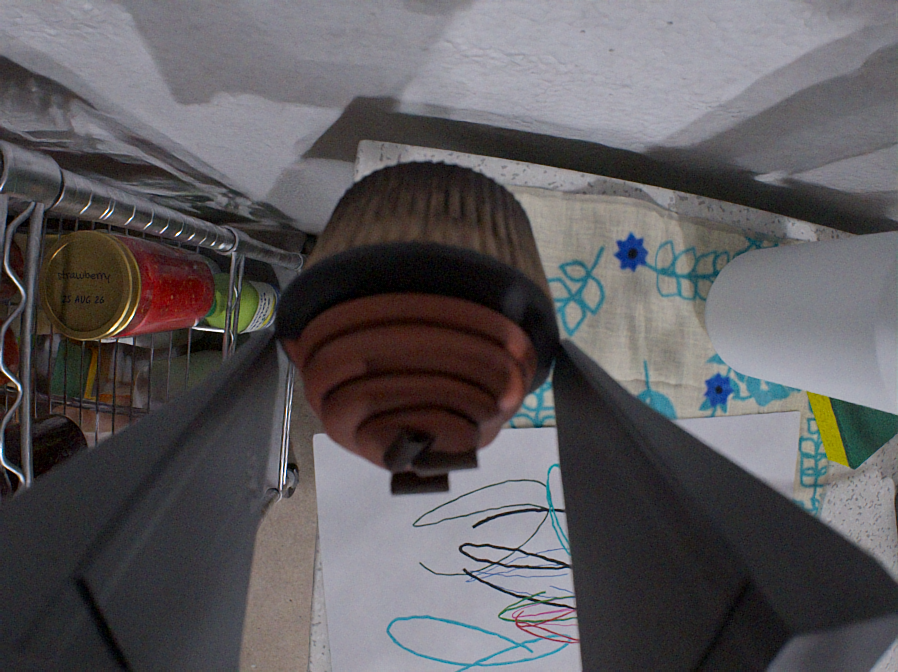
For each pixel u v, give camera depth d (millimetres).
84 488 55
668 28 153
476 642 273
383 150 248
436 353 83
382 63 214
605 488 84
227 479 81
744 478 65
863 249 160
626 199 245
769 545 53
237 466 86
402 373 85
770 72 165
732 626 50
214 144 374
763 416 273
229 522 82
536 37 175
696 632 56
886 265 144
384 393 84
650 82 195
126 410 545
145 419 70
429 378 85
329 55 210
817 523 56
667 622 62
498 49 189
